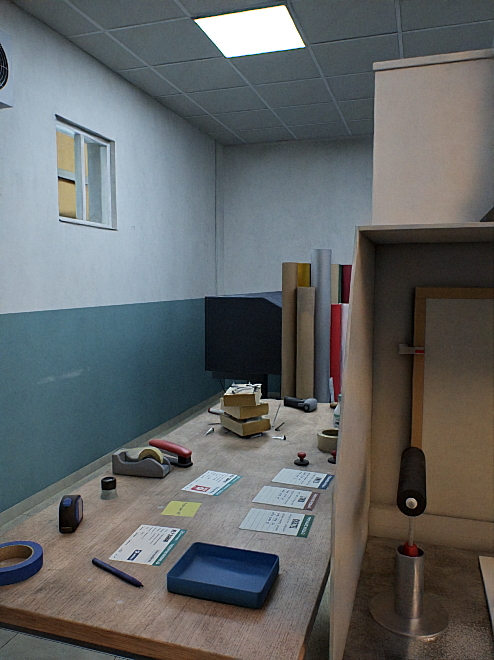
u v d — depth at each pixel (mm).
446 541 1213
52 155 3398
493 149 1263
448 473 1205
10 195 3062
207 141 5815
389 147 1334
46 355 3397
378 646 883
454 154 1290
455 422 1191
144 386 4627
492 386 1161
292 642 775
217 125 5454
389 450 1266
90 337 3847
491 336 1152
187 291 5426
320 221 6013
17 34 3079
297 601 874
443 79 1283
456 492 1204
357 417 969
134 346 4445
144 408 4638
